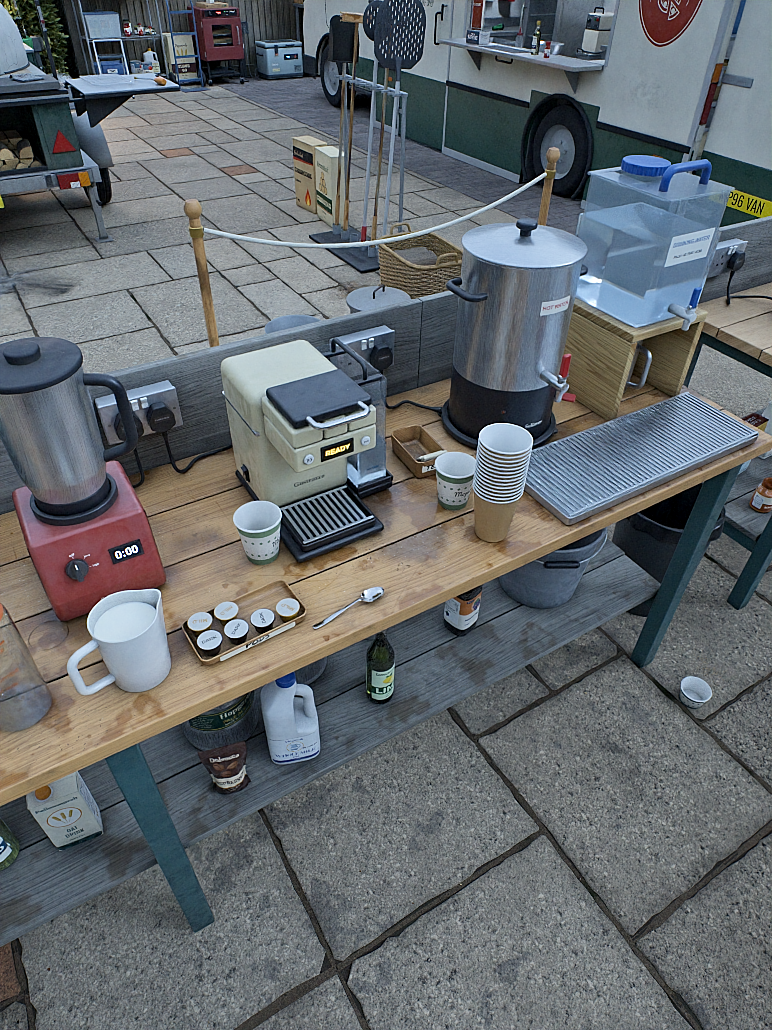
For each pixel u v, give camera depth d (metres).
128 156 6.572
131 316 3.891
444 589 1.164
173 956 1.485
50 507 1.026
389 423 1.547
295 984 1.451
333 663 1.724
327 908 1.566
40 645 1.057
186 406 1.368
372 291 3.429
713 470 1.451
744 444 1.491
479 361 1.355
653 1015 1.418
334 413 1.049
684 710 1.989
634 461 1.447
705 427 1.553
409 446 1.472
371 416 1.088
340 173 4.682
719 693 2.033
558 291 1.247
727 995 1.447
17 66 4.325
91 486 1.028
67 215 5.217
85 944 1.498
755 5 4.027
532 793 1.786
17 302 4.012
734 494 2.276
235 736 1.513
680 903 1.586
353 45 4.284
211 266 4.479
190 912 1.445
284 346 1.234
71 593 1.058
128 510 1.066
